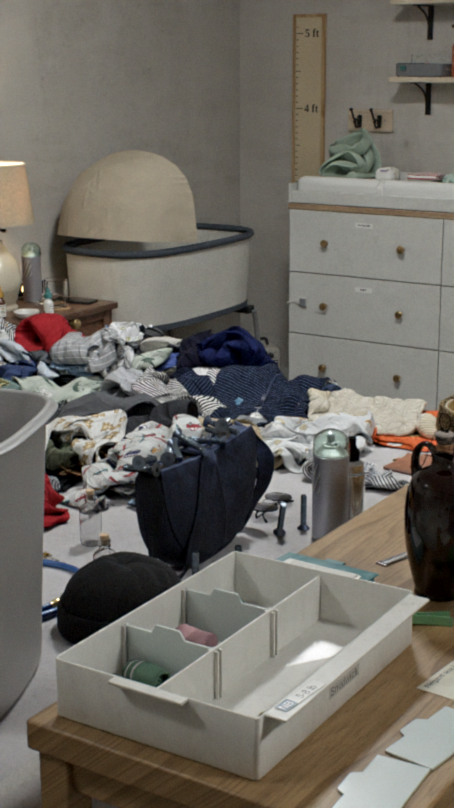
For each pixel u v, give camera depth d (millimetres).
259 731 1227
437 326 4746
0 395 1823
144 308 4493
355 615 1563
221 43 5419
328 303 4978
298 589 1535
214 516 2167
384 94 5220
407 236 4734
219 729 1248
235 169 5641
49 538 2321
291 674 1448
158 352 3312
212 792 1235
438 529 1608
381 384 4927
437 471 1620
